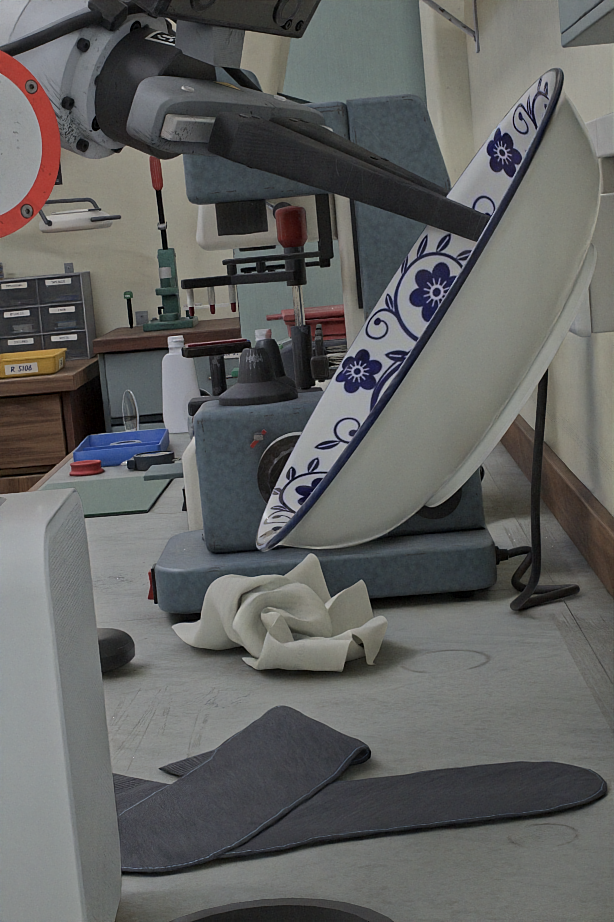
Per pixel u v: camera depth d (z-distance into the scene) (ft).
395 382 1.907
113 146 2.771
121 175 14.344
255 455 4.385
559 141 2.011
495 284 1.926
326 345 6.995
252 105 2.635
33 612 2.131
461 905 2.435
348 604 3.960
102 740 2.495
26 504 2.334
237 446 4.383
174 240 14.405
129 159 14.326
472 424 1.993
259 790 2.935
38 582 2.129
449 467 2.037
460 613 4.175
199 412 4.392
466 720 3.306
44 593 2.128
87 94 2.663
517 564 4.676
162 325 13.501
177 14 2.509
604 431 4.412
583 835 2.659
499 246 1.923
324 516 2.054
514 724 3.253
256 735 3.236
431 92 7.950
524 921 2.362
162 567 4.331
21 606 2.130
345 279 5.267
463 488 4.426
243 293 8.633
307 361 4.670
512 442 6.522
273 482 4.264
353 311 5.273
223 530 4.411
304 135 2.626
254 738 3.226
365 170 2.493
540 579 4.468
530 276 1.951
